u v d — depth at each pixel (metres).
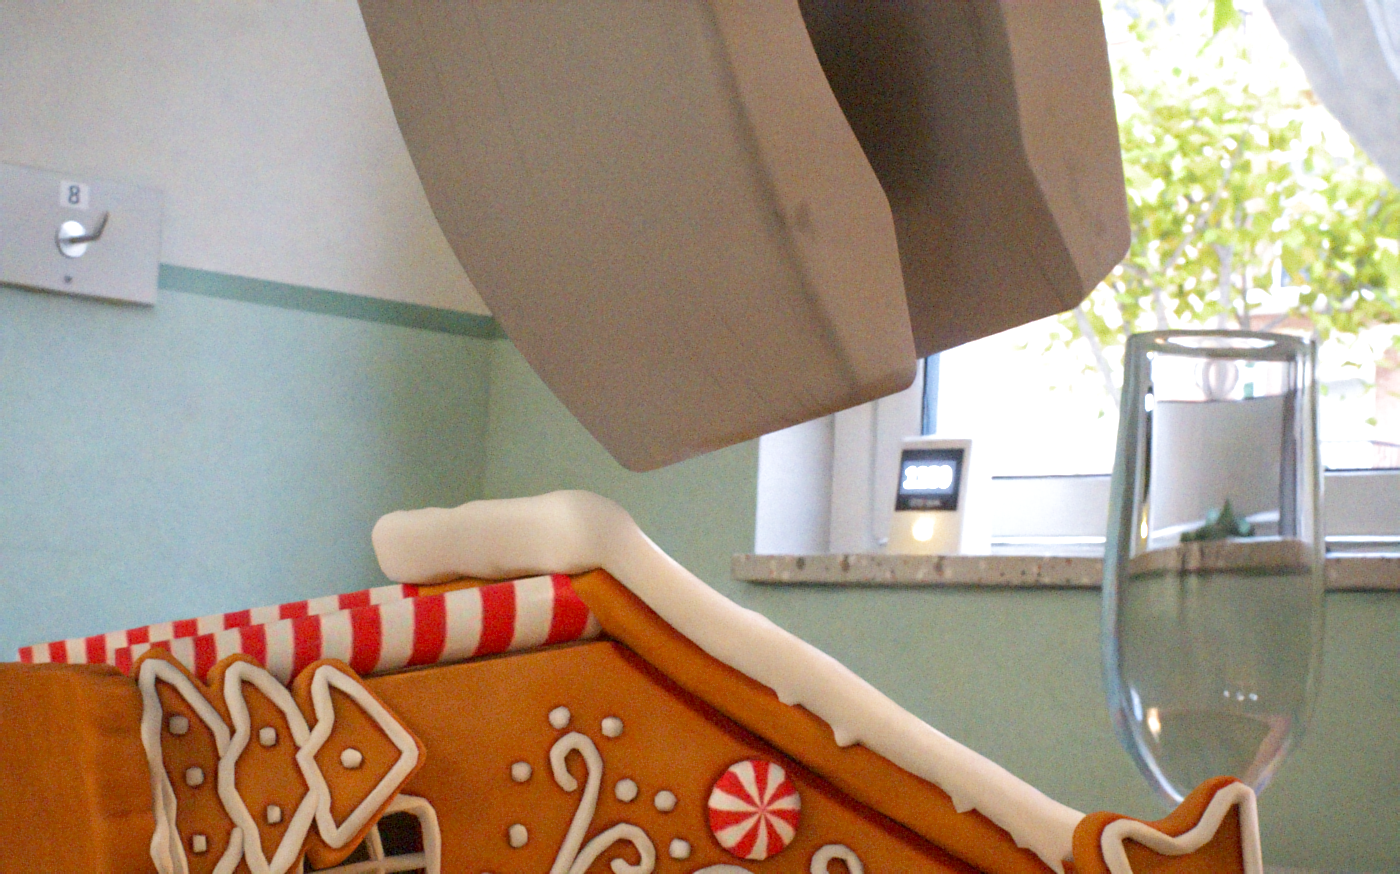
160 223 2.940
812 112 0.458
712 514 2.998
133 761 0.446
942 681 2.780
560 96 0.477
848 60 0.510
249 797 0.460
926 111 0.499
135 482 2.937
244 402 3.025
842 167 0.462
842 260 0.462
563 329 0.497
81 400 2.898
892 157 0.507
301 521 3.069
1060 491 2.837
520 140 0.487
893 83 0.504
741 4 0.452
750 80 0.451
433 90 0.502
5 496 2.840
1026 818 0.512
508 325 0.507
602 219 0.478
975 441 2.803
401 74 0.508
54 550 2.874
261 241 3.043
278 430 3.052
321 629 0.480
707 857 0.499
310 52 3.089
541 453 3.174
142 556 2.940
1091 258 0.495
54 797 0.469
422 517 0.552
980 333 0.515
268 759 0.463
